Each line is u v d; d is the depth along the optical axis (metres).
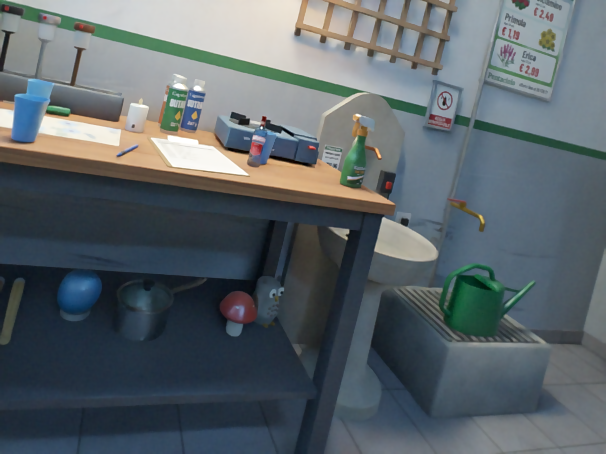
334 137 1.787
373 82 1.872
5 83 1.259
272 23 1.693
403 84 1.924
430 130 1.998
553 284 2.381
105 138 1.103
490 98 2.098
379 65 1.873
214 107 1.651
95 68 1.498
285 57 1.726
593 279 2.489
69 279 1.230
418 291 1.981
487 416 1.658
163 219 1.629
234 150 1.380
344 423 1.448
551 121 2.250
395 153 1.895
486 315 1.686
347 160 1.243
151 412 1.304
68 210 1.515
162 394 1.038
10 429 1.142
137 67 1.543
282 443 1.306
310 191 1.070
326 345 1.188
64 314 1.226
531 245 2.294
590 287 2.487
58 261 1.522
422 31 1.891
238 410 1.393
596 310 2.465
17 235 1.470
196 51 1.607
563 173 2.318
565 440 1.628
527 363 1.709
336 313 1.177
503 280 2.251
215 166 1.078
